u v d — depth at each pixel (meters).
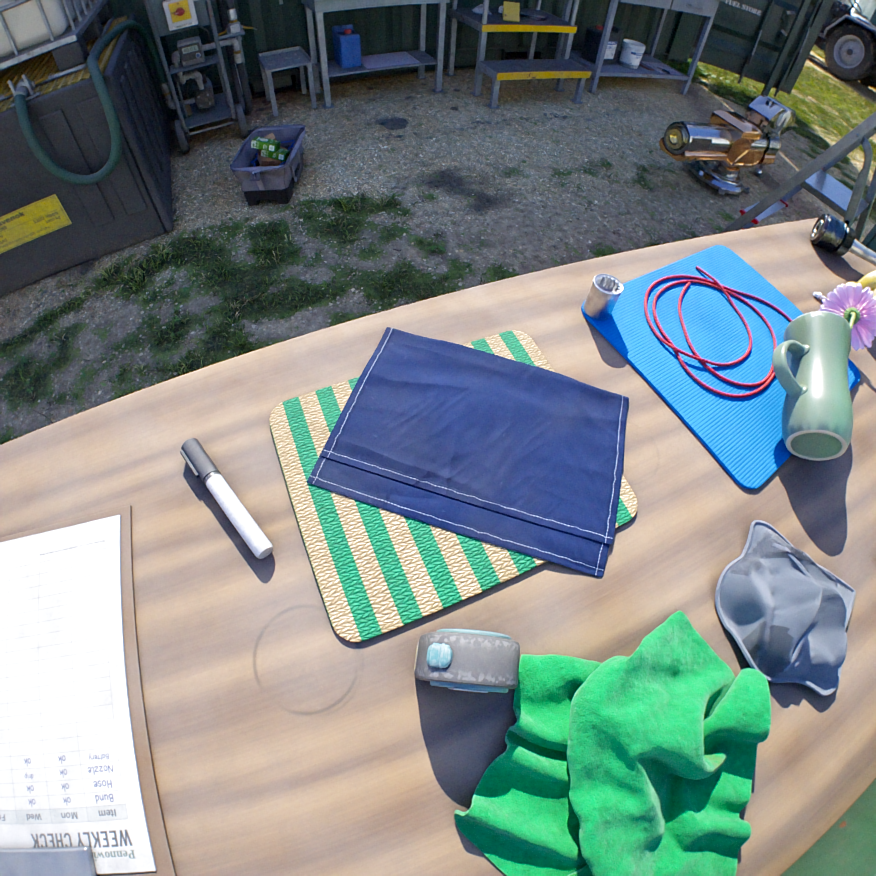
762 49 3.282
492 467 0.405
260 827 0.259
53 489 0.378
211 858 0.244
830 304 0.514
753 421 0.446
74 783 0.253
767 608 0.319
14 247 1.588
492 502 0.389
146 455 0.402
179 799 0.263
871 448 0.442
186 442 0.392
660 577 0.365
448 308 0.509
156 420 0.422
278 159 1.980
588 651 0.334
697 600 0.355
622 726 0.268
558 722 0.298
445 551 0.368
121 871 0.226
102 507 0.373
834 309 0.511
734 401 0.458
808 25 2.854
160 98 2.283
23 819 0.231
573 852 0.249
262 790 0.273
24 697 0.279
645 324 0.508
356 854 0.255
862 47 4.671
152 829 0.247
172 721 0.291
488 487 0.395
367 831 0.264
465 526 0.378
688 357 0.486
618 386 0.465
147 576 0.346
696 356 0.477
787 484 0.414
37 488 0.377
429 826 0.268
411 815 0.271
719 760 0.273
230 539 0.367
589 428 0.430
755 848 0.250
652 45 3.290
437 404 0.436
